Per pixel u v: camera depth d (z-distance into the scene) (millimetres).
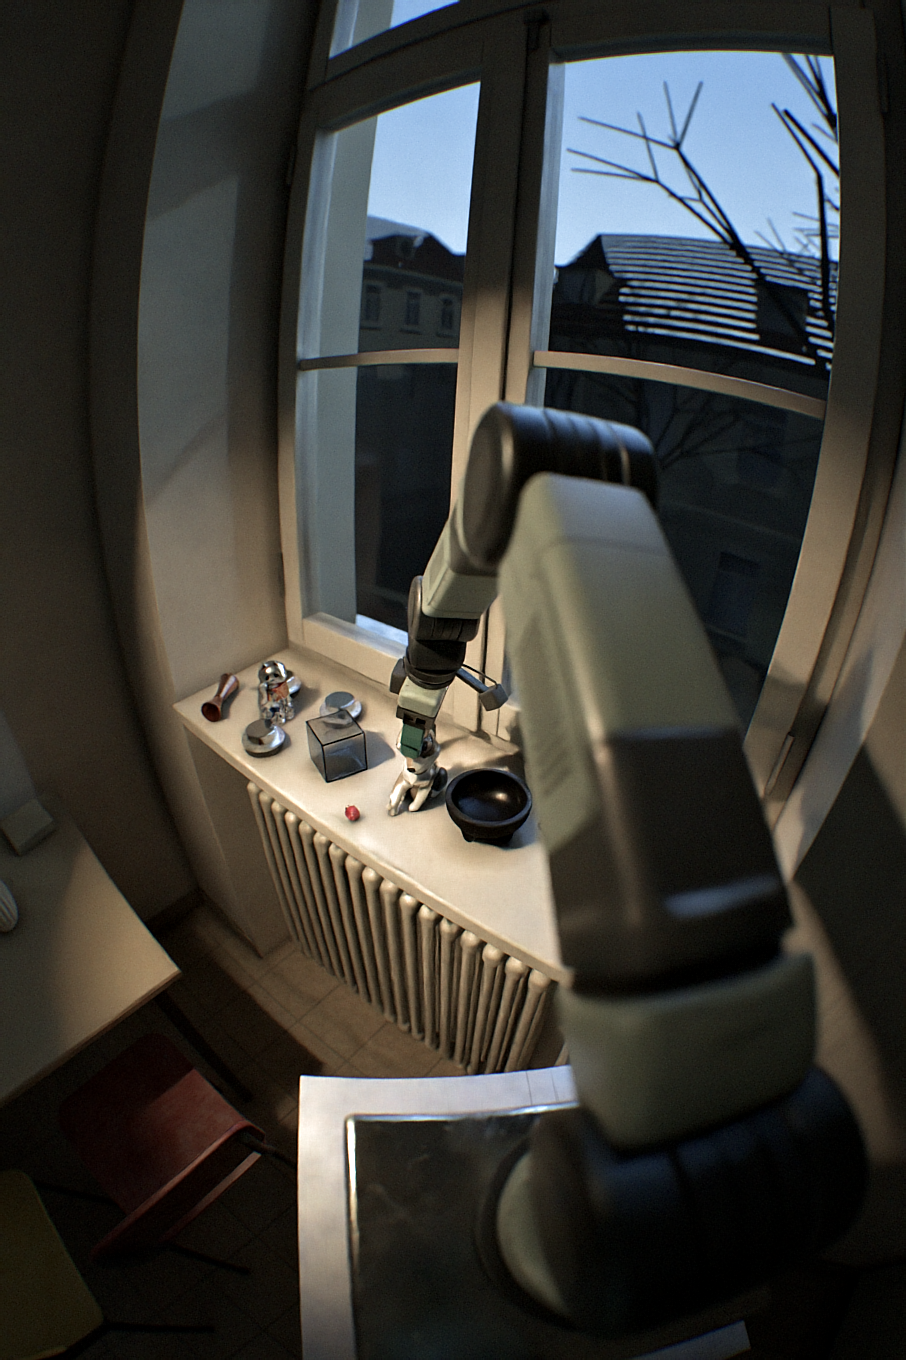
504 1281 173
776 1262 95
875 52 162
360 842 795
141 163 493
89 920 815
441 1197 240
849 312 393
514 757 992
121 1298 514
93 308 745
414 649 638
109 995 697
